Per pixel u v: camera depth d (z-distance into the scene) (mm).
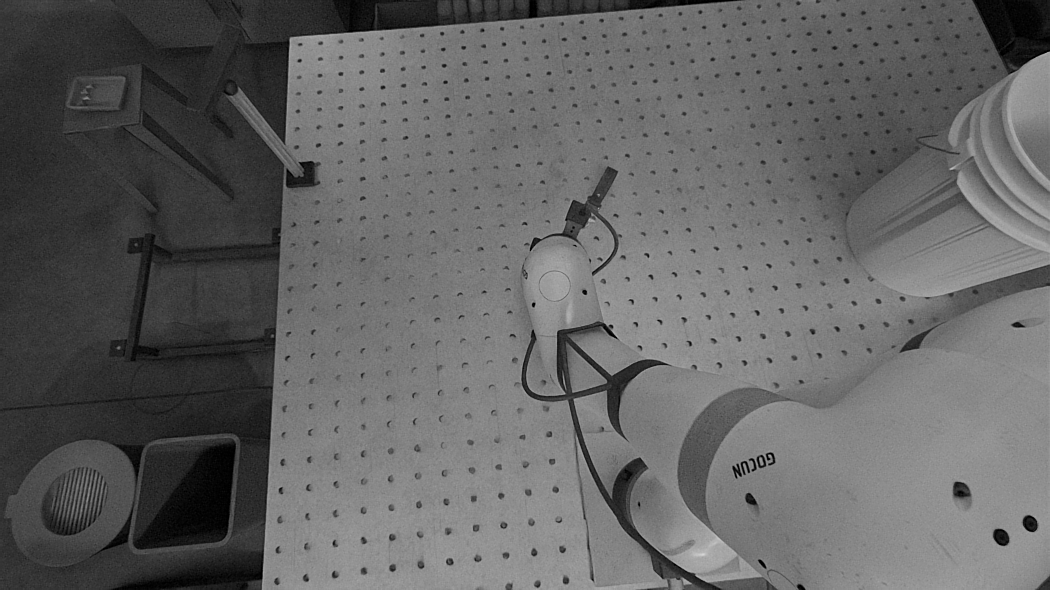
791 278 973
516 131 1080
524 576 816
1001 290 966
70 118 1569
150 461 1322
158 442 1316
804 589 262
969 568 229
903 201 848
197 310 1844
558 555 826
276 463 872
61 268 1897
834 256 987
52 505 1347
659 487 655
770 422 321
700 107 1096
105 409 1736
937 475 247
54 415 1730
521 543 831
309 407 904
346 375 919
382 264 986
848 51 1140
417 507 849
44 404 1742
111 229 1946
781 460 293
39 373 1775
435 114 1095
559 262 612
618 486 826
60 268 1897
